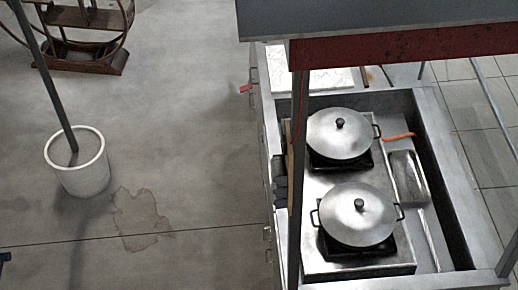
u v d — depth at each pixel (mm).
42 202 3201
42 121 3567
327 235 2113
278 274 2322
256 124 3531
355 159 2256
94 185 3156
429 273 2153
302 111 1271
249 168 3324
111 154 3401
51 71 3838
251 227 3081
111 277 2916
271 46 2642
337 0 1031
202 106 3630
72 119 3575
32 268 2956
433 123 2365
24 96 3700
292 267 1771
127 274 2924
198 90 3717
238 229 3074
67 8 3662
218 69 3835
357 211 2031
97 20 3589
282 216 2099
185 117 3574
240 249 3000
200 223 3101
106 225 3103
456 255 2284
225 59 3894
